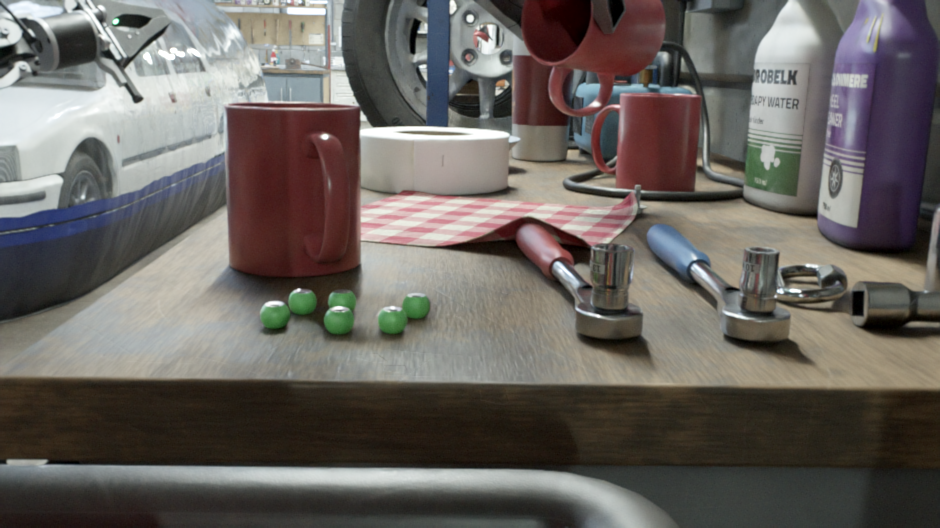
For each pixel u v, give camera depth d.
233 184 0.533
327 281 0.526
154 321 0.439
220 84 6.570
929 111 0.624
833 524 0.393
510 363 0.391
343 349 0.404
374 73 1.820
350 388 0.364
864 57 0.631
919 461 0.379
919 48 0.611
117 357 0.386
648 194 0.870
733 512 0.390
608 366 0.390
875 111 0.626
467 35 1.835
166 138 5.203
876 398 0.372
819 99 0.775
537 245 0.558
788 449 0.376
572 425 0.371
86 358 0.384
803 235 0.709
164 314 0.451
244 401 0.364
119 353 0.391
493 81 1.859
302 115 0.512
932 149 0.784
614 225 0.726
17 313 3.557
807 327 0.456
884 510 0.392
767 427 0.373
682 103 0.889
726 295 0.458
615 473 0.385
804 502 0.390
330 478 0.190
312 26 10.176
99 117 4.200
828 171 0.689
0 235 3.316
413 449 0.371
